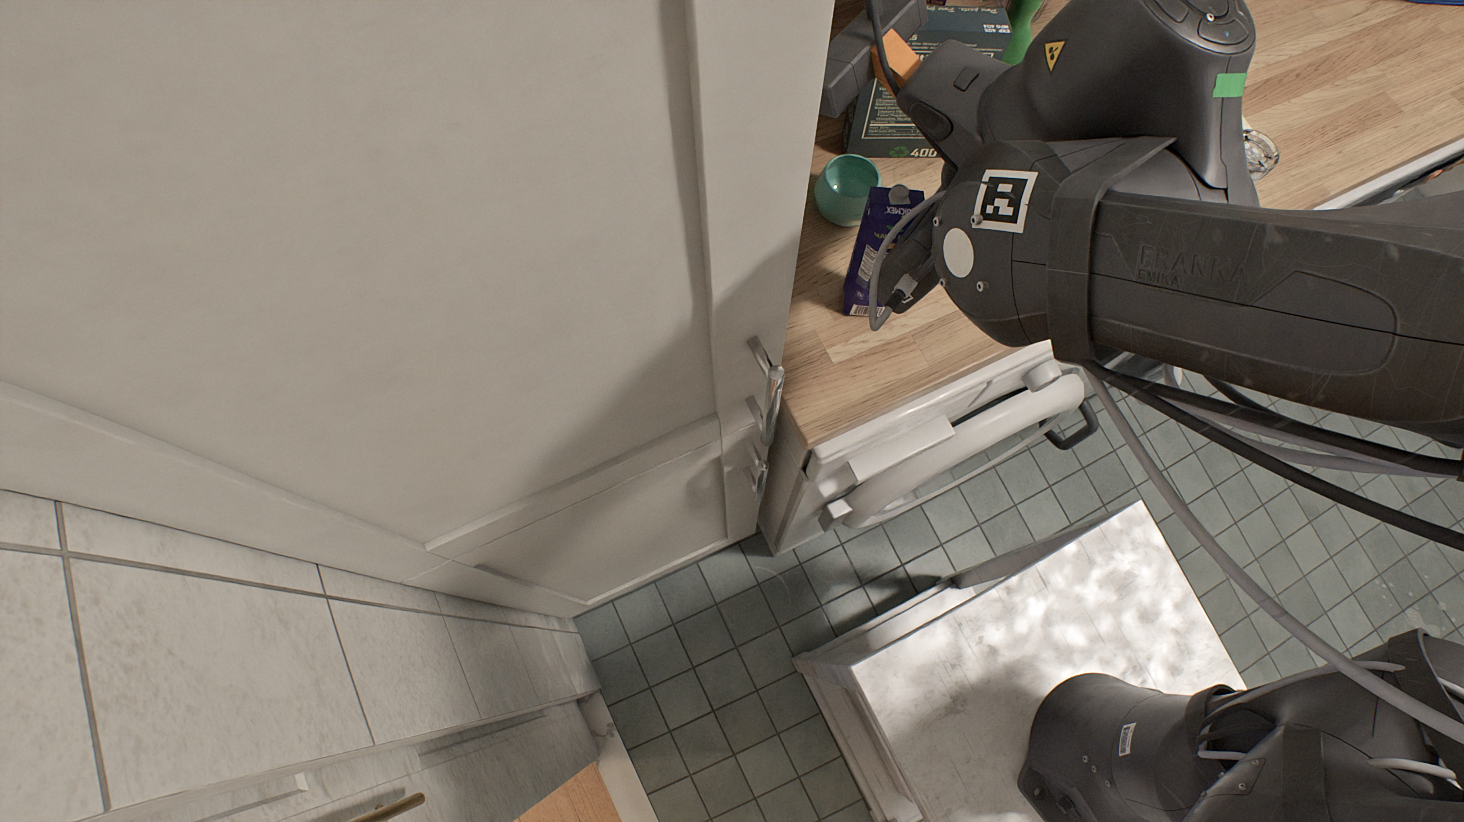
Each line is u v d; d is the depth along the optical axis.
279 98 0.197
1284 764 0.346
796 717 1.442
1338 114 0.819
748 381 0.615
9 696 0.249
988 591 0.723
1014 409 0.925
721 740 1.428
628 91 0.267
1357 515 1.559
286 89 0.196
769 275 0.451
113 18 0.155
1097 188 0.262
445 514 0.596
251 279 0.258
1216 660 0.696
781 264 0.445
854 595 1.517
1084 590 0.721
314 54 0.190
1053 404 0.951
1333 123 0.814
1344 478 1.588
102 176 0.189
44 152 0.175
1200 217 0.224
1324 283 0.191
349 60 0.198
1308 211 0.205
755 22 0.251
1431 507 1.563
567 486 0.656
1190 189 0.305
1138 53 0.296
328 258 0.270
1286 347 0.206
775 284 0.467
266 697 0.404
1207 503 1.572
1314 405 0.206
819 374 0.702
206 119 0.190
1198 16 0.282
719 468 0.880
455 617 0.815
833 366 0.705
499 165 0.272
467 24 0.207
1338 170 0.790
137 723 0.299
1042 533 1.554
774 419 0.591
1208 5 0.287
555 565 0.962
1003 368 0.759
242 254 0.244
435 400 0.416
